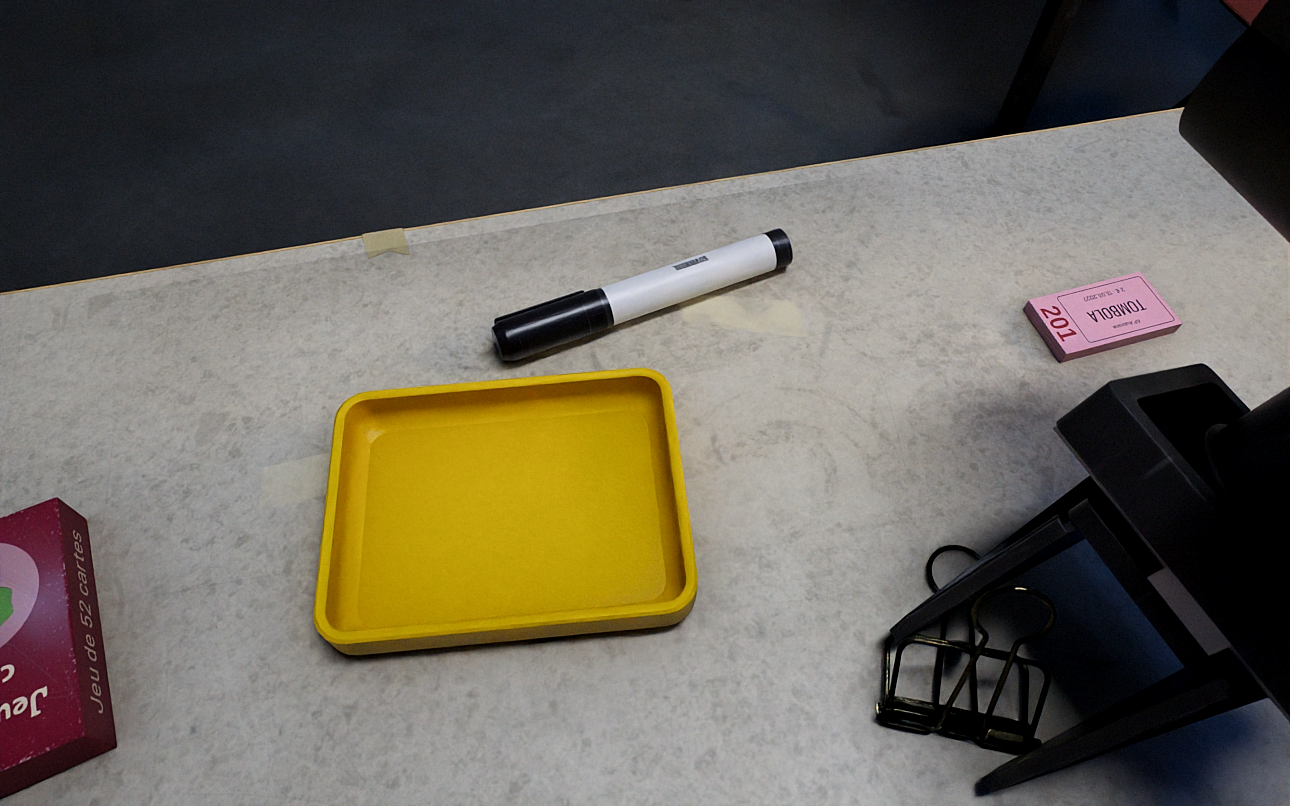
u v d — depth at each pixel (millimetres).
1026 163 421
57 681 276
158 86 1641
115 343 374
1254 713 281
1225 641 213
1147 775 272
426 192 1468
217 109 1600
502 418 344
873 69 1619
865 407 348
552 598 304
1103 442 227
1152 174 415
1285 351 358
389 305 382
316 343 372
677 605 285
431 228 407
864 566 312
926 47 1651
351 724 286
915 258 390
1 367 369
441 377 360
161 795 276
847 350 363
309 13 1757
